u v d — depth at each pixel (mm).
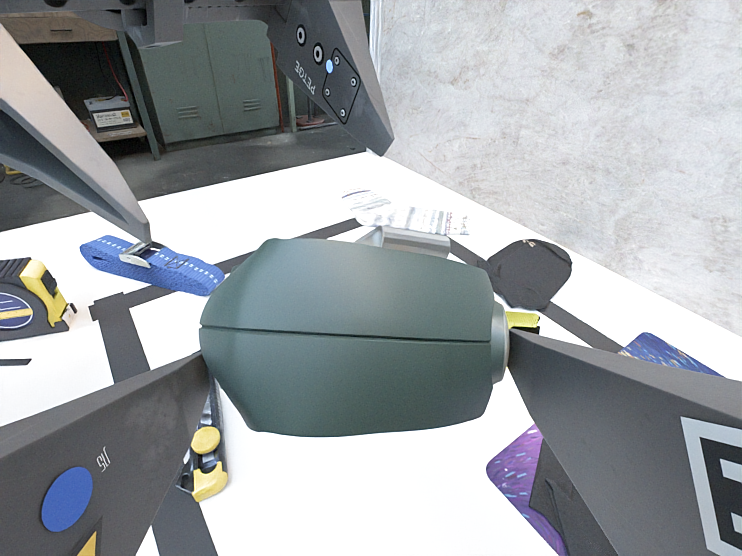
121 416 65
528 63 596
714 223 479
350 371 67
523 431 373
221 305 75
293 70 171
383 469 337
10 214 2011
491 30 625
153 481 72
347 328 68
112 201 88
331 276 69
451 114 750
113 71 2692
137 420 68
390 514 308
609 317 515
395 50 808
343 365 67
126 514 65
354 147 3103
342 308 68
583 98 550
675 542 54
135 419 68
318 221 683
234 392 69
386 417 70
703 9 419
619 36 490
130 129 2594
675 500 53
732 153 442
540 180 649
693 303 528
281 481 324
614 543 65
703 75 439
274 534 292
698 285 516
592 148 564
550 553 291
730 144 441
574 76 550
